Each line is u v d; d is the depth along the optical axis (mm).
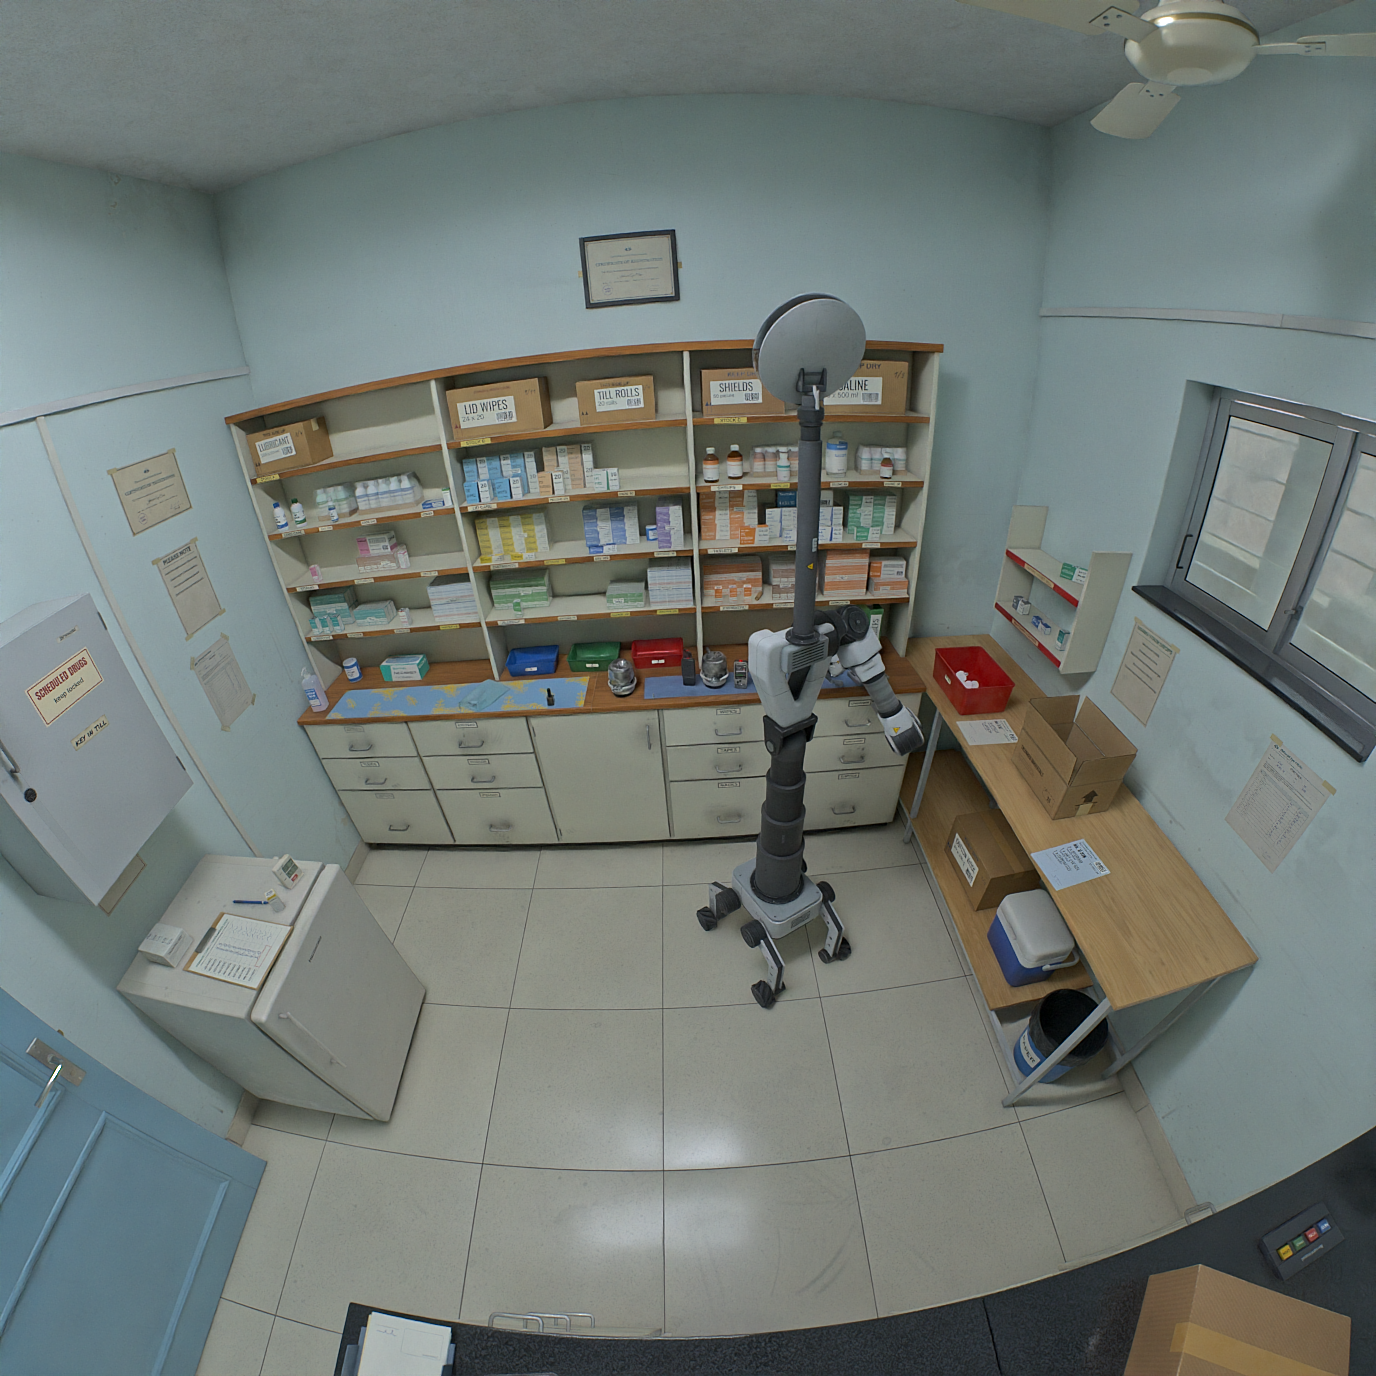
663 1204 1369
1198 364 1143
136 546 1376
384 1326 549
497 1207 1349
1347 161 558
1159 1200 1107
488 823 2522
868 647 1525
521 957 2177
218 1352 832
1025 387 1954
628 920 2327
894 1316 569
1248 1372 299
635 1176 1446
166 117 876
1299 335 819
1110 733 1524
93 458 1184
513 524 2118
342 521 2001
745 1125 1575
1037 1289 555
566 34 1006
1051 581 1800
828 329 1006
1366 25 383
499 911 2379
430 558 2232
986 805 2499
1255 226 834
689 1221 1321
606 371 1917
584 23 963
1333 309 717
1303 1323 316
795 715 1545
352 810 2485
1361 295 644
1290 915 953
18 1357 412
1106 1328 474
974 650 2202
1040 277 1718
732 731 2257
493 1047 1835
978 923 1970
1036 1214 1184
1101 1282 535
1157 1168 1191
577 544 2223
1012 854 1981
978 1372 472
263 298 1690
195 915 1361
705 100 1433
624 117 1461
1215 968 1029
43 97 585
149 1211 890
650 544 2164
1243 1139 931
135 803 1124
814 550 1279
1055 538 1973
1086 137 1264
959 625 2538
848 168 1553
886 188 1585
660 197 1617
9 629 871
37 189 801
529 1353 547
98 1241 719
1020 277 1725
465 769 2344
